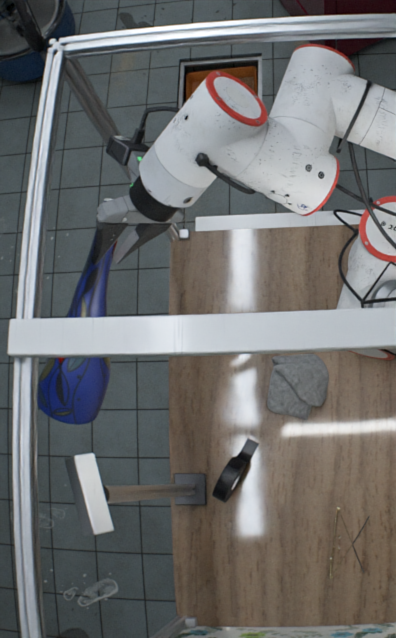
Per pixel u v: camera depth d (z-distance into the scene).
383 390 1.337
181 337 0.650
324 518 1.264
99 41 0.774
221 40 0.780
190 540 1.249
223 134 0.731
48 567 1.968
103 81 2.479
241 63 2.565
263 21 0.773
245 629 1.179
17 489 0.619
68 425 2.110
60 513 2.024
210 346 0.648
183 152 0.746
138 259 2.274
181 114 0.745
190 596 1.216
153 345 0.648
